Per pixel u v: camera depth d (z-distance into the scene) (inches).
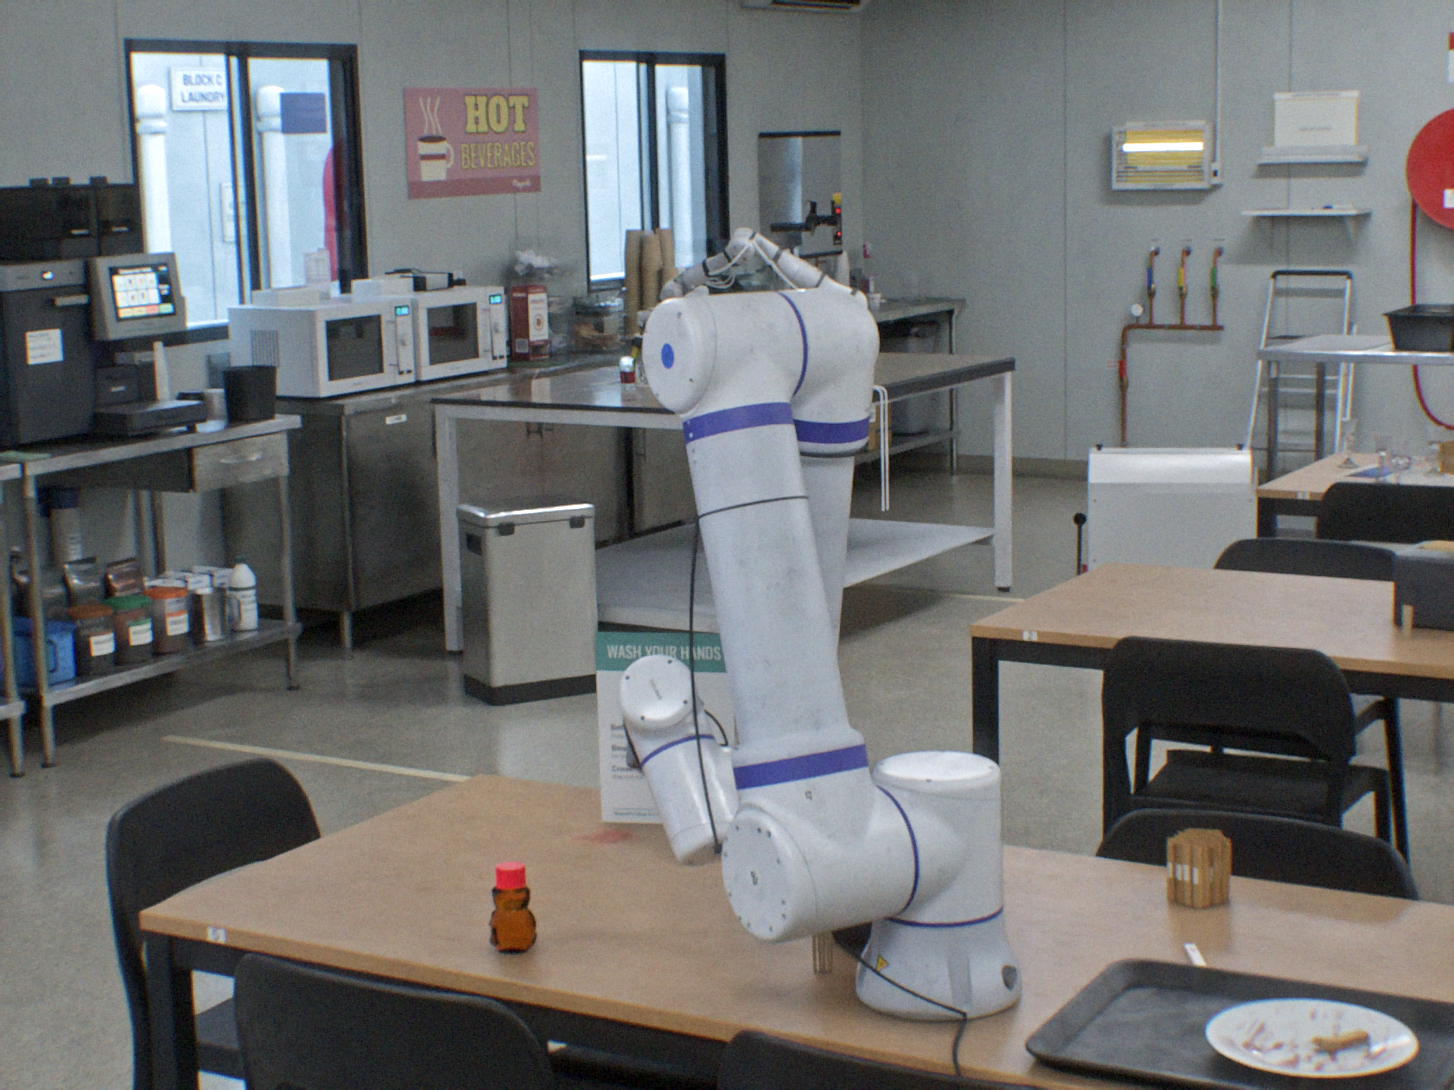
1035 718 288.96
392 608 366.58
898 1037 110.90
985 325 484.69
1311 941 122.34
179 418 292.44
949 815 111.88
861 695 302.88
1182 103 456.87
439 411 326.53
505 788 154.84
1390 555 218.47
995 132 477.06
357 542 327.30
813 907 108.07
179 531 329.85
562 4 399.13
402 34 364.01
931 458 495.41
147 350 298.22
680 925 127.29
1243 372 459.09
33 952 214.29
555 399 320.26
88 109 310.59
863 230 495.19
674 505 394.74
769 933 109.23
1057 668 315.02
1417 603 195.41
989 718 202.38
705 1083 134.89
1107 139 465.53
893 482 482.42
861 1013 114.01
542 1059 111.17
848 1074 102.54
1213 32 451.70
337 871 138.21
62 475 304.48
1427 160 427.83
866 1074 102.01
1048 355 478.80
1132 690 186.27
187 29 324.97
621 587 328.39
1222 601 208.61
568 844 142.30
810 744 109.06
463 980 121.12
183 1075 133.07
